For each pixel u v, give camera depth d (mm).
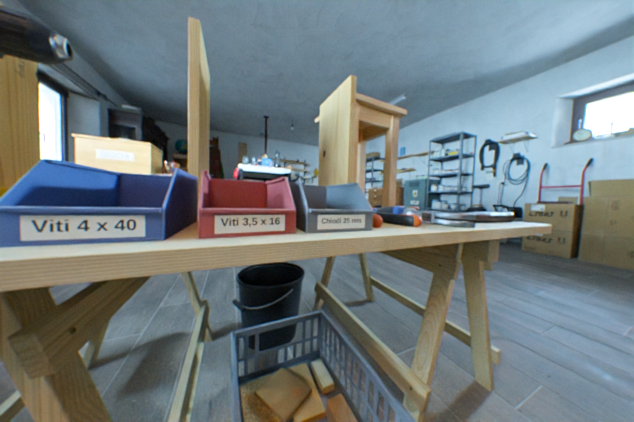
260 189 383
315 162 7095
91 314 249
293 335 788
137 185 304
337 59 2672
